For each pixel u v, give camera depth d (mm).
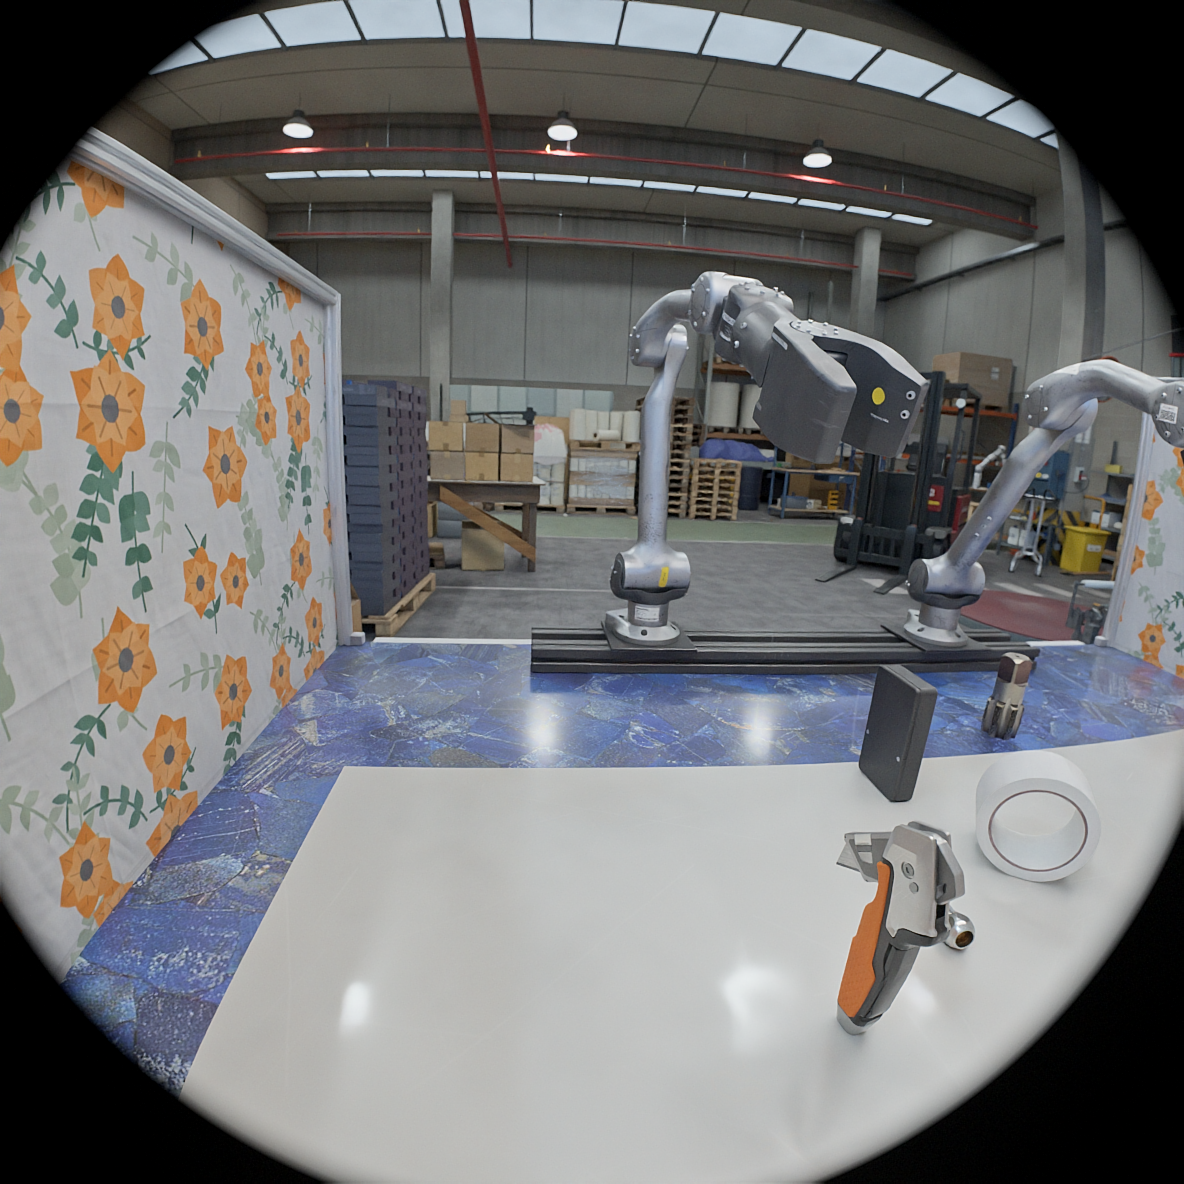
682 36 6072
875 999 298
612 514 9883
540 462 9489
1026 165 7545
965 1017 319
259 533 648
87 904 347
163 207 414
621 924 411
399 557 3804
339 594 921
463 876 453
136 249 392
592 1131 264
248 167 7985
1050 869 429
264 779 565
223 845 464
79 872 345
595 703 773
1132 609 1014
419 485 4226
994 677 900
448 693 785
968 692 840
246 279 577
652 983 361
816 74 6491
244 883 425
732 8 5320
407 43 6174
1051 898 416
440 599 4428
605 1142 258
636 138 8299
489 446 5094
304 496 781
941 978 353
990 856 458
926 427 5540
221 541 562
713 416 13317
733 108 7492
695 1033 324
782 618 4294
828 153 7629
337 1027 314
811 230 12000
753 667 888
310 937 380
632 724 720
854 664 903
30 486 313
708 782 599
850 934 399
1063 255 8185
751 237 12114
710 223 11877
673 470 10639
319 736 657
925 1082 276
